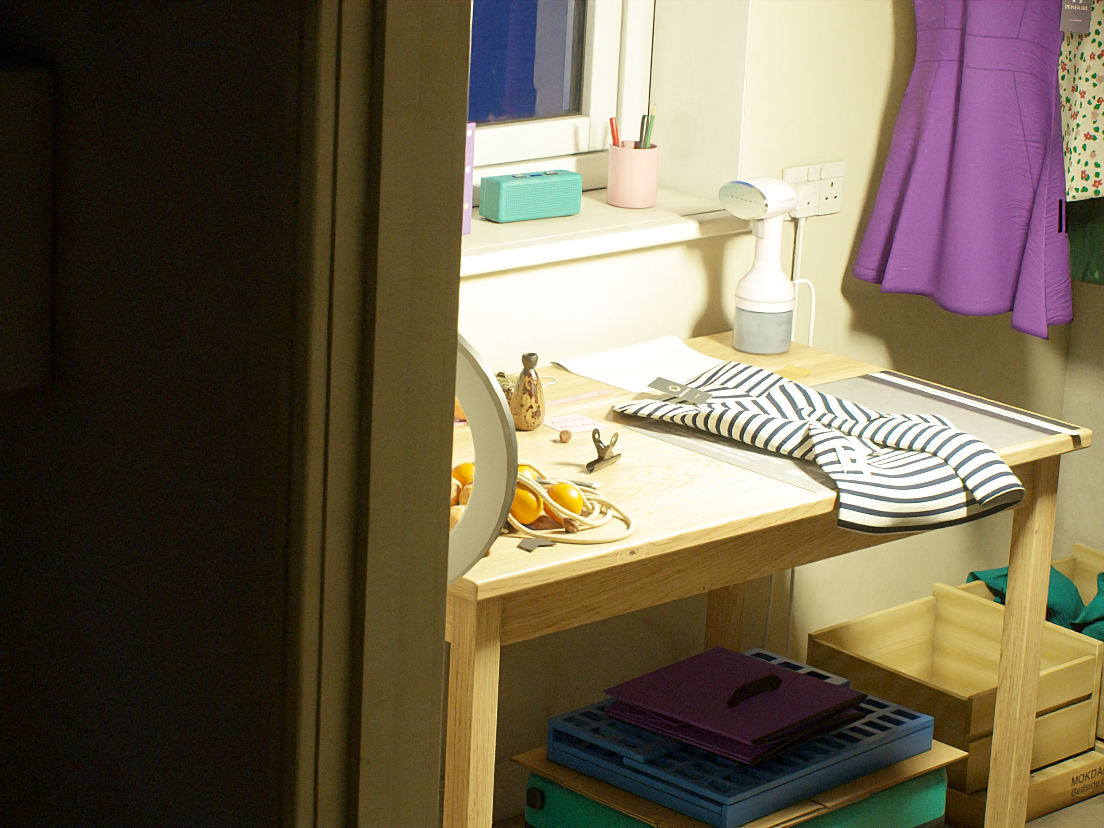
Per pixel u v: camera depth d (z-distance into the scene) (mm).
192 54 2134
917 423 4417
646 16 5092
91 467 2303
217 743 2237
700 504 4124
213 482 2192
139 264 2218
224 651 2213
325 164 2033
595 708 4662
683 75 5075
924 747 4722
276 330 2079
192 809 2273
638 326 4942
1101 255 5162
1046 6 4847
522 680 4952
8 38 2299
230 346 2153
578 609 3975
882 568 5507
